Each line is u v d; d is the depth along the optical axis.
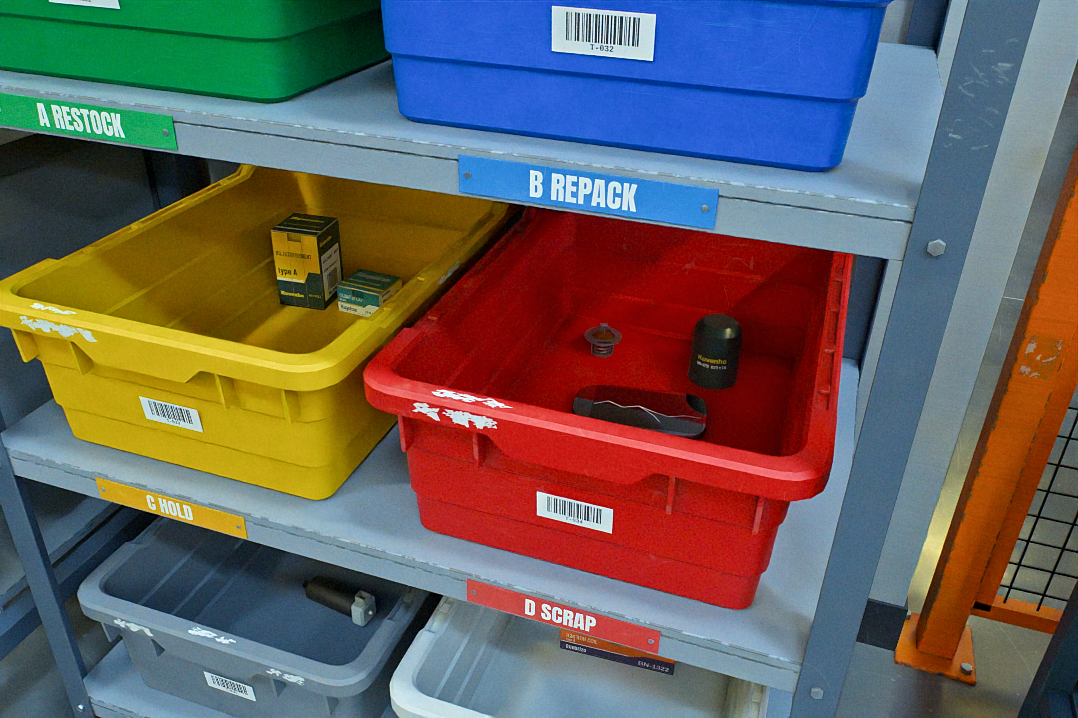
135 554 1.260
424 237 1.405
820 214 0.616
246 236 1.356
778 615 0.863
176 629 1.133
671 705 1.285
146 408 0.990
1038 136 1.118
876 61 0.995
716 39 0.615
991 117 0.550
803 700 0.826
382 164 0.711
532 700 1.287
